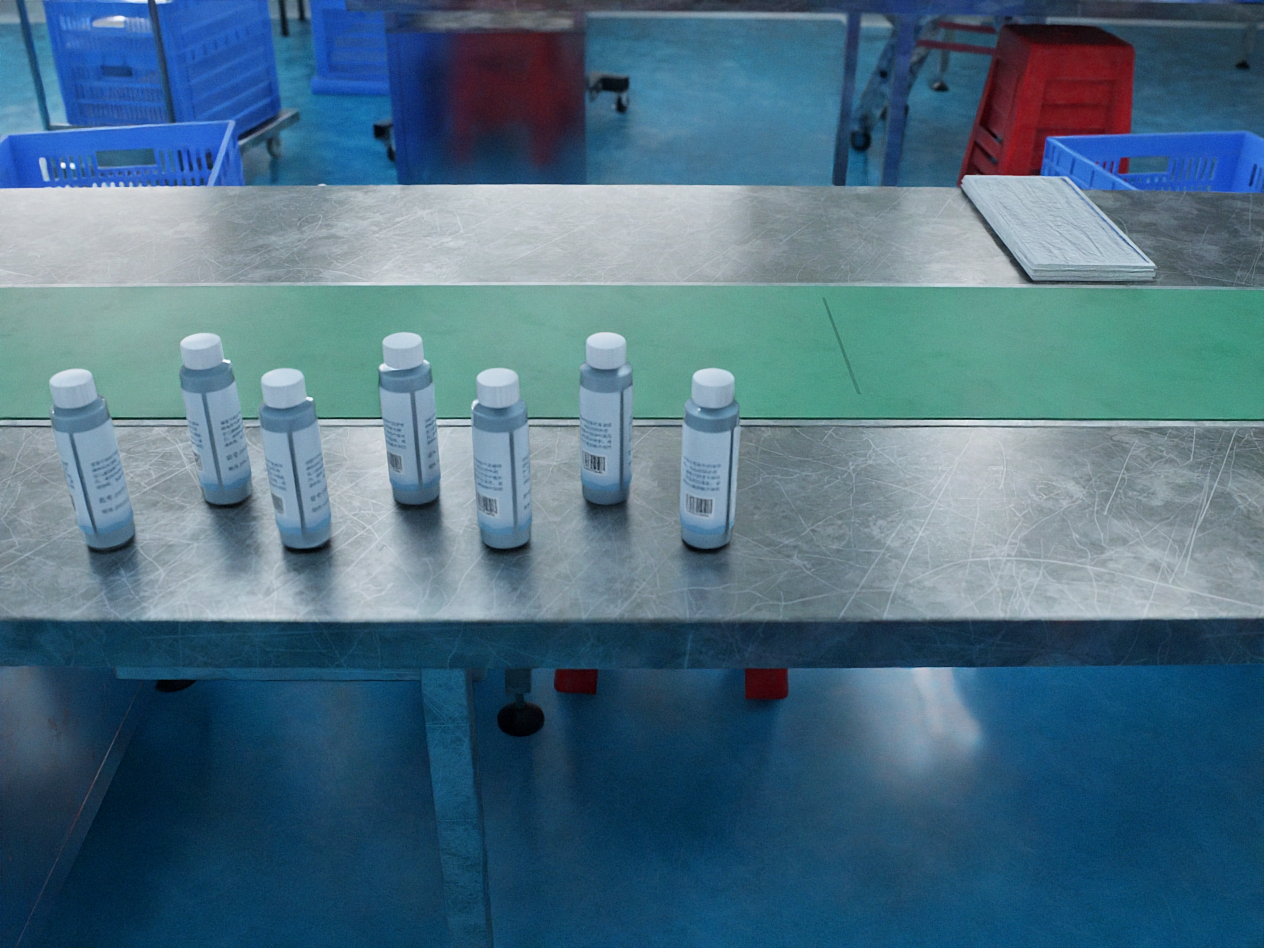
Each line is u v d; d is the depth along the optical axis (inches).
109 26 142.01
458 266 54.67
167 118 141.88
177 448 40.73
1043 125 123.17
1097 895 62.40
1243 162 91.89
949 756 71.12
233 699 74.93
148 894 62.10
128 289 52.18
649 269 54.47
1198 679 76.92
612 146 175.43
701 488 34.66
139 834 65.54
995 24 159.60
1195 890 62.60
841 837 65.85
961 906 61.88
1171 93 207.02
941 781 69.41
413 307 50.57
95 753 59.94
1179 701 75.15
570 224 59.38
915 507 37.89
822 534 36.59
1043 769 70.19
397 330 48.63
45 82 209.56
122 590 33.97
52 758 55.20
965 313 50.43
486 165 126.74
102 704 60.86
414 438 36.50
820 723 73.51
